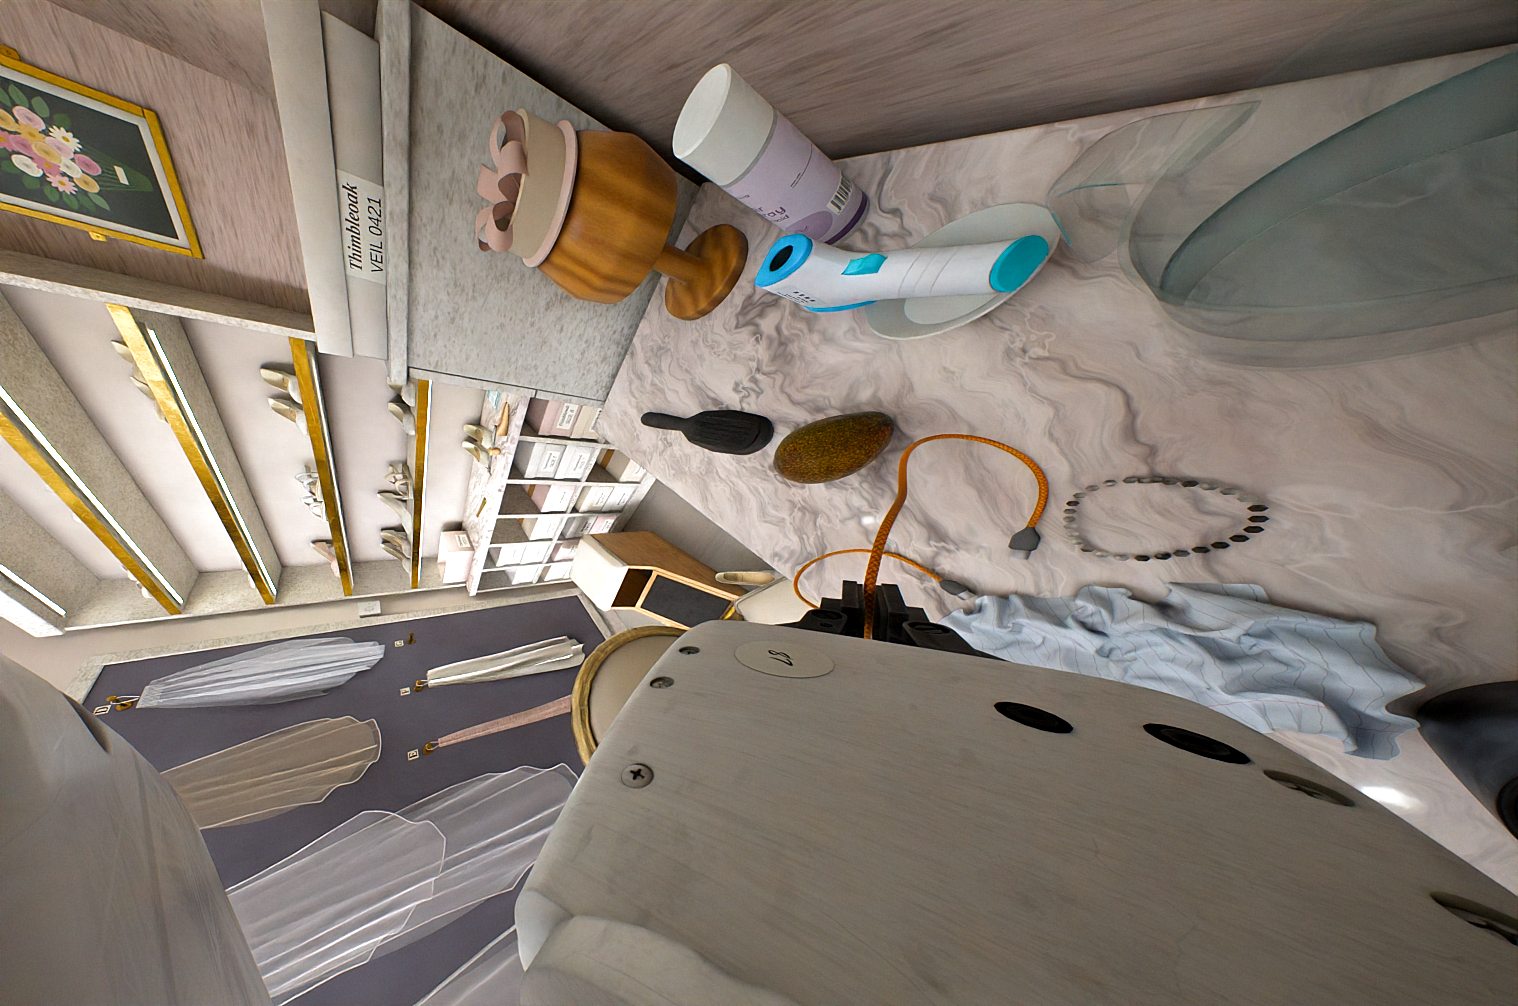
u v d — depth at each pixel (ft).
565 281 1.276
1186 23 0.582
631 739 0.212
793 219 0.997
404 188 1.229
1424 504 0.511
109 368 2.996
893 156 0.975
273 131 2.428
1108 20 0.609
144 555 3.792
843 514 1.143
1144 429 0.691
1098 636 0.719
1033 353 0.798
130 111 2.163
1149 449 0.688
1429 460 0.507
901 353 0.992
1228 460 0.626
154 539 3.988
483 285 1.561
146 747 3.357
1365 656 0.537
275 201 2.669
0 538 3.343
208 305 2.530
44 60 1.988
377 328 1.603
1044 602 0.801
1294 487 0.583
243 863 2.915
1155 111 0.658
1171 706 0.208
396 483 4.267
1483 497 0.484
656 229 1.117
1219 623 0.609
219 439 3.496
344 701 4.141
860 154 1.128
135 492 3.735
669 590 4.458
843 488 1.138
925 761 0.170
